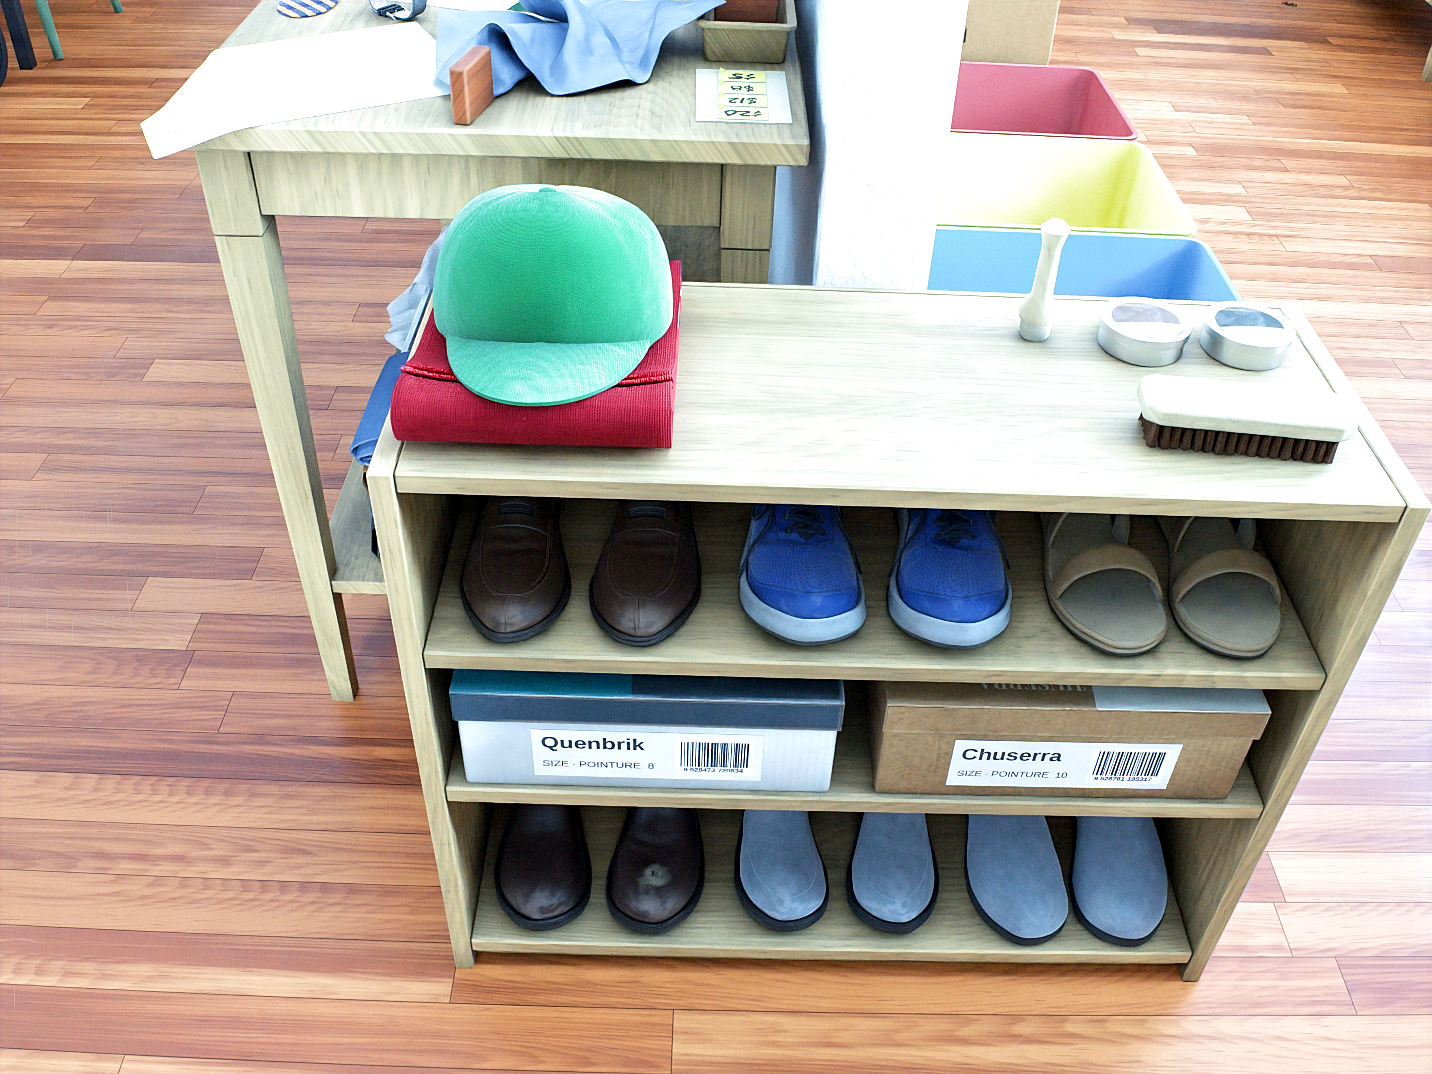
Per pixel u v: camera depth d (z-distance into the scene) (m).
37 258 2.463
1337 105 3.359
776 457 0.947
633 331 0.967
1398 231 2.771
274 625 1.703
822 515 1.082
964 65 2.520
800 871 1.316
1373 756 1.589
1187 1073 1.257
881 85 1.050
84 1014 1.262
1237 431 0.949
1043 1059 1.265
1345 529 1.025
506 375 0.912
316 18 1.314
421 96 1.152
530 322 0.934
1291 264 2.623
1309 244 2.699
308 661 1.654
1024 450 0.966
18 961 1.303
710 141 1.102
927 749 1.114
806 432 0.973
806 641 1.028
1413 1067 1.265
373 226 2.603
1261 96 3.381
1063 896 1.313
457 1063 1.242
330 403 2.108
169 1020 1.262
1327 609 1.051
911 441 0.969
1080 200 2.299
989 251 1.963
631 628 1.027
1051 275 1.053
